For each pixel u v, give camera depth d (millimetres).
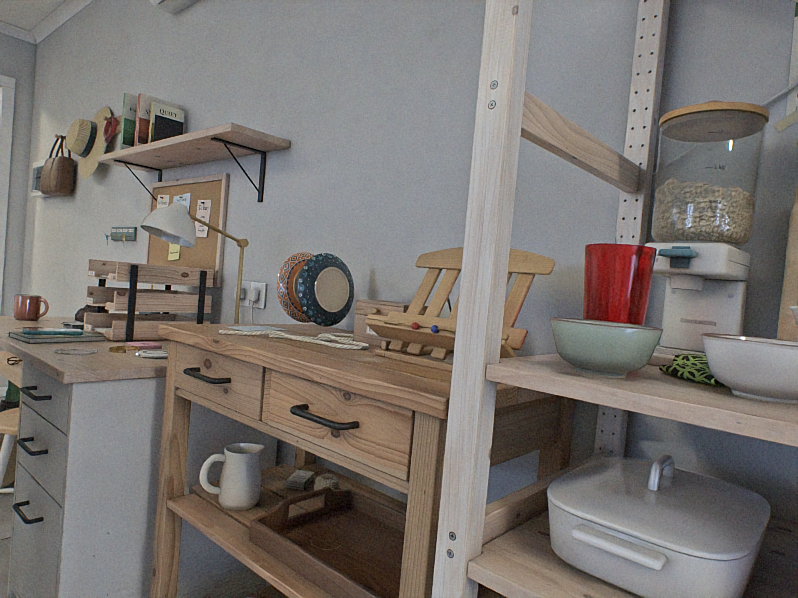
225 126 1565
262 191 1787
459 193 1258
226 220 1940
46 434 1324
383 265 1413
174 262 2173
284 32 1743
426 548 713
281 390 933
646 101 939
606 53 1037
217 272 1937
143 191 2419
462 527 608
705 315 815
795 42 837
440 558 626
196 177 2064
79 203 2970
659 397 477
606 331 544
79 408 1227
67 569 1238
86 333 1695
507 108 588
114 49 2707
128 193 2530
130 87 2557
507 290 1164
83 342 1613
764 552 692
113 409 1283
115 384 1281
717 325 802
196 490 1269
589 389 518
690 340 828
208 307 1904
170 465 1208
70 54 3159
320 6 1625
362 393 778
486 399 605
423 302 1030
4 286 3612
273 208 1750
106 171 2722
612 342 546
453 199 1269
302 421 892
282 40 1749
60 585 1229
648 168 939
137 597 1366
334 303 1338
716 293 805
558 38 1105
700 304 820
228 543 1038
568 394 532
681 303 839
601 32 1045
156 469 1374
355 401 810
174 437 1209
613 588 573
